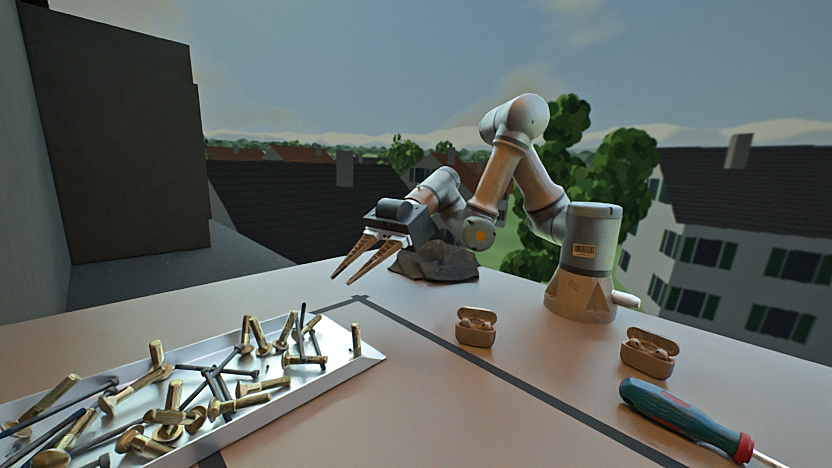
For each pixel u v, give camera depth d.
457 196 0.638
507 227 12.987
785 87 7.111
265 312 0.535
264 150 15.191
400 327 0.504
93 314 0.503
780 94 7.201
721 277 8.219
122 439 0.264
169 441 0.284
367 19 12.918
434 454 0.284
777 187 7.392
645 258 9.671
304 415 0.321
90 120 3.023
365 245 0.533
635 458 0.288
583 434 0.312
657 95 9.115
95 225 3.176
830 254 6.692
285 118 14.905
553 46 10.663
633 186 9.958
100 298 2.442
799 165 7.059
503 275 0.776
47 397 0.289
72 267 3.072
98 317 0.495
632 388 0.342
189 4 12.505
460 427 0.314
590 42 9.967
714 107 8.198
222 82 13.963
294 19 13.192
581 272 0.551
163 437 0.281
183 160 3.602
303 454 0.278
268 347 0.421
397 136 14.608
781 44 7.017
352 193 15.583
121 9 11.953
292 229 15.734
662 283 9.241
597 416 0.336
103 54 3.008
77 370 0.373
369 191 15.427
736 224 8.009
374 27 13.018
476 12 11.521
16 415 0.296
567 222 0.569
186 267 3.209
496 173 0.532
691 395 0.375
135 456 0.268
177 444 0.281
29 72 2.652
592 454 0.291
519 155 0.530
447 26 12.153
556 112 11.254
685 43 8.339
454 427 0.314
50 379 0.356
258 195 15.482
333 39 13.492
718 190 8.336
